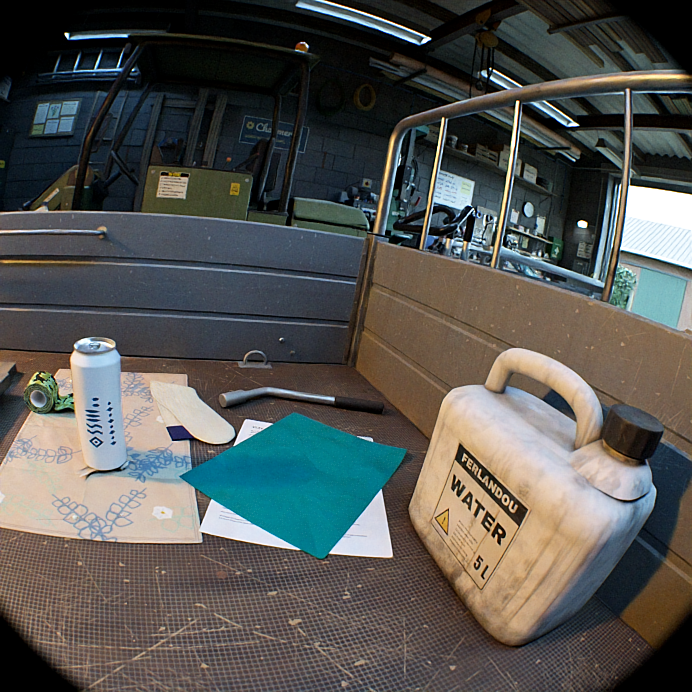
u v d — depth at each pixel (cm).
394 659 25.7
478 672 24.0
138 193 355.7
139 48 150.9
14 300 63.1
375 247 90.6
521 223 562.1
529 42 274.2
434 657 26.0
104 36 244.3
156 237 73.0
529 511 27.1
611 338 36.8
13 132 259.4
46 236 62.4
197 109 345.9
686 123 239.7
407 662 25.4
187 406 62.1
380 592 33.9
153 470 45.2
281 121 389.1
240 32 327.4
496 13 204.4
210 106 351.9
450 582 35.0
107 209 351.0
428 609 32.0
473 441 35.1
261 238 81.7
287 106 384.9
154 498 40.2
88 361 36.9
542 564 24.7
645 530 29.1
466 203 512.4
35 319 66.7
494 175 514.8
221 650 23.8
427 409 69.6
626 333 34.9
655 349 31.3
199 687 19.5
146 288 75.6
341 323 96.1
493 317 55.4
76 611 21.8
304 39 356.8
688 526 24.1
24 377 57.1
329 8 234.0
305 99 199.9
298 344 93.4
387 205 88.7
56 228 62.9
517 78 302.7
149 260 74.2
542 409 38.3
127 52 151.4
